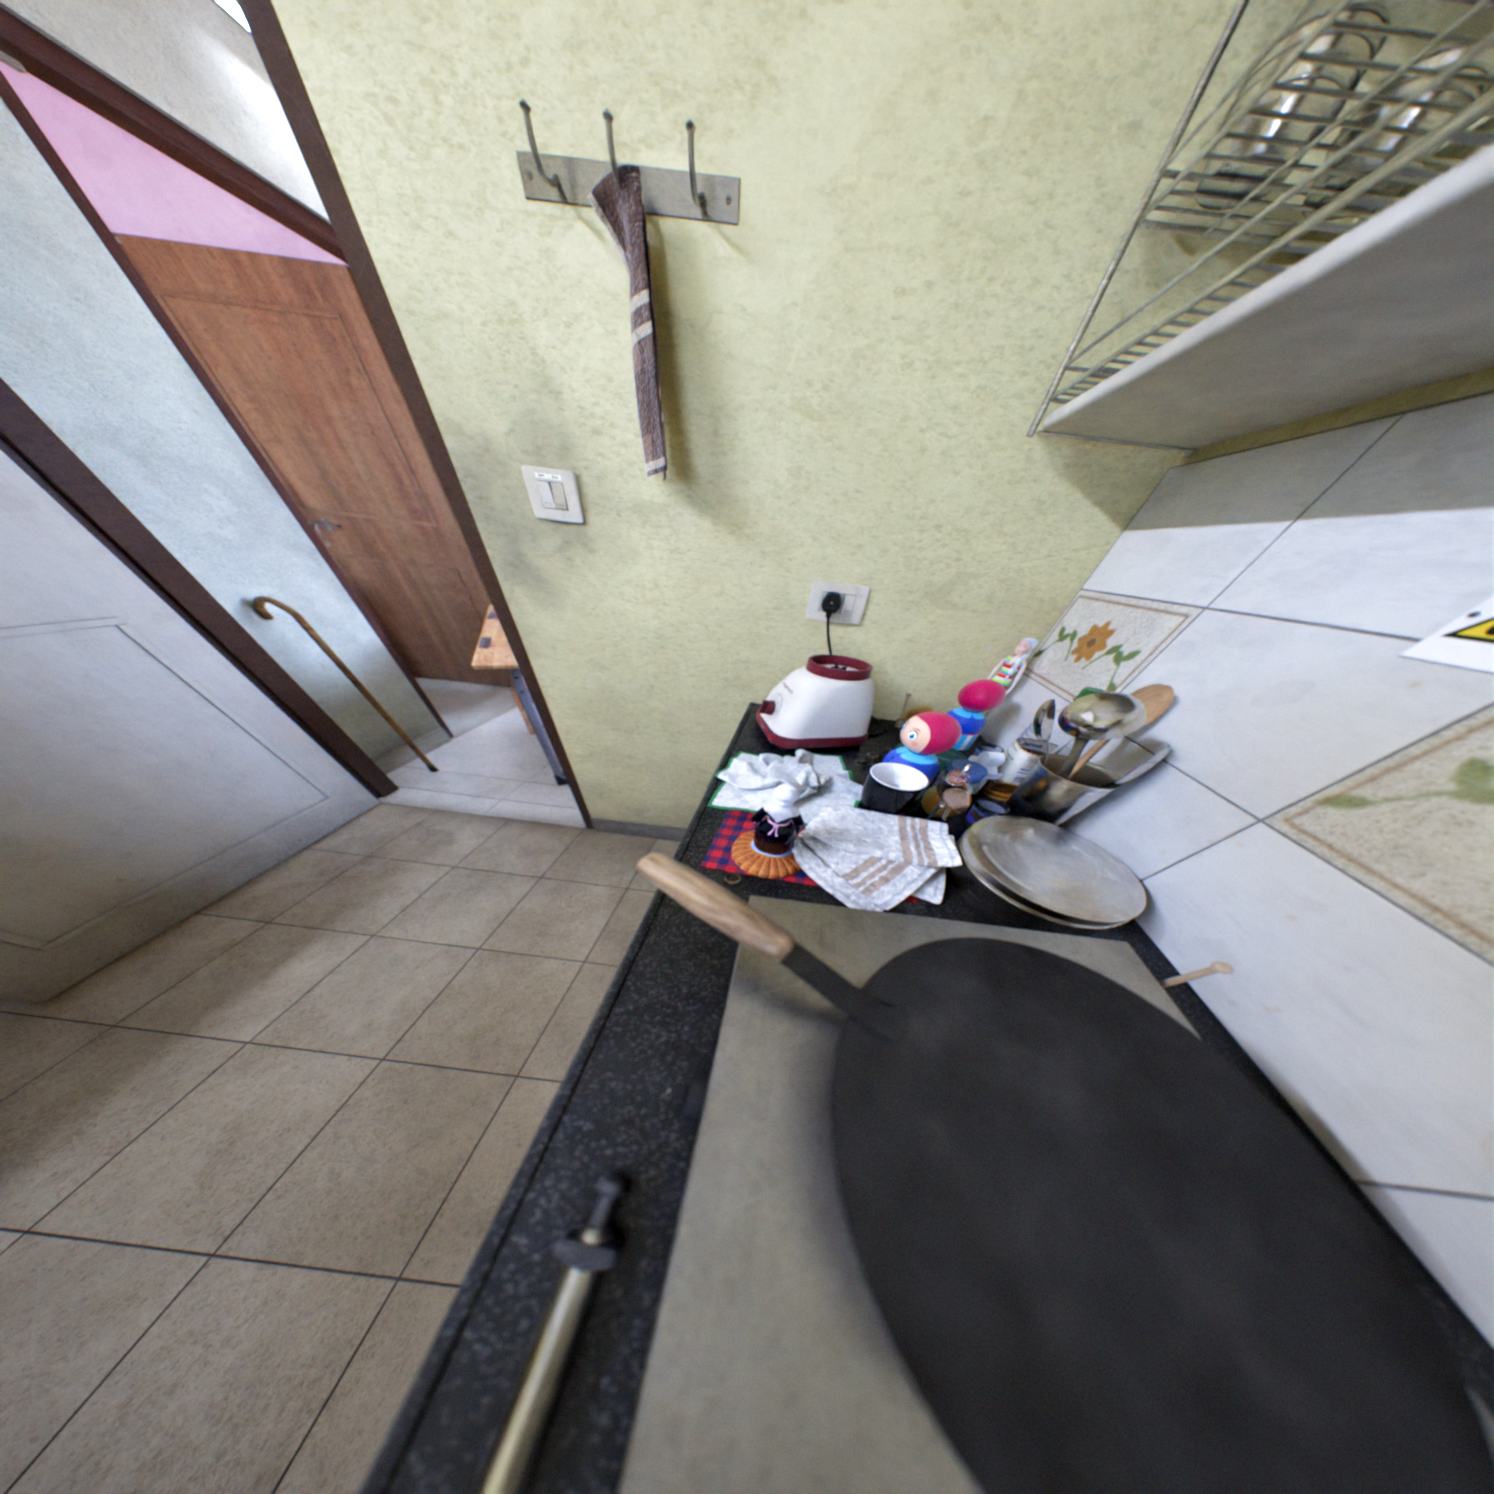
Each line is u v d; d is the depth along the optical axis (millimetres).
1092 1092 210
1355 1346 146
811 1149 205
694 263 461
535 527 697
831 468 594
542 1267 204
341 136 419
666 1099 270
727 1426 139
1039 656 763
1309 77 299
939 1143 185
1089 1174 181
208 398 991
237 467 1063
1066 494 591
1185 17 337
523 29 367
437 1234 627
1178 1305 151
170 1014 841
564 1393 176
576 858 1353
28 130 731
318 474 1730
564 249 462
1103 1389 133
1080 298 454
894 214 423
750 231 440
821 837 476
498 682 2560
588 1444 166
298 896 1115
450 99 397
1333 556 356
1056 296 454
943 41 354
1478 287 217
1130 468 562
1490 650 263
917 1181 172
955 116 379
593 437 593
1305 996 313
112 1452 463
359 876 1195
